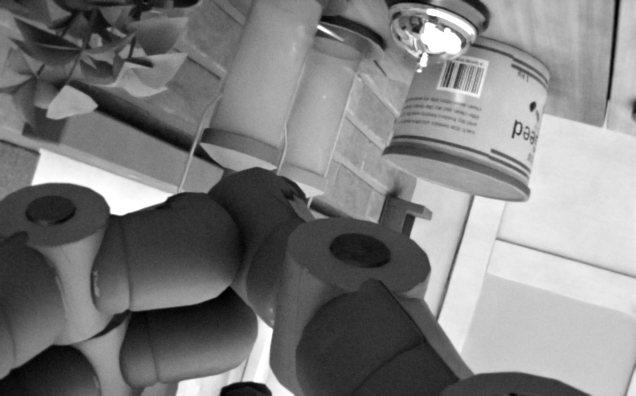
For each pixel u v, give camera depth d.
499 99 0.667
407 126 0.700
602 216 2.379
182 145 0.820
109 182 0.854
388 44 0.796
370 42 0.795
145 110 0.743
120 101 0.698
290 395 1.443
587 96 0.743
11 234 0.082
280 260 0.093
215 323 0.105
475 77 0.670
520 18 0.601
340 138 1.249
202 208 0.094
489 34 0.665
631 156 2.375
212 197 0.102
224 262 0.093
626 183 2.368
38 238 0.082
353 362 0.075
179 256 0.090
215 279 0.093
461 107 0.669
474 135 0.663
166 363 0.104
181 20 0.443
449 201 2.606
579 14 0.549
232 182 0.106
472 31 0.606
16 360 0.080
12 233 0.082
